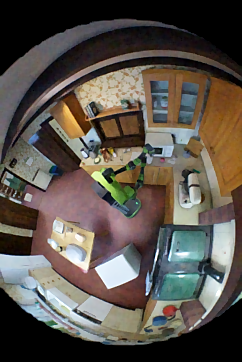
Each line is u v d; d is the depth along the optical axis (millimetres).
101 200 2365
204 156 1177
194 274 572
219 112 411
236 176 357
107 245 1789
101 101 1073
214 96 383
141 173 1267
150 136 1393
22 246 1669
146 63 343
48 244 2028
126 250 1142
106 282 789
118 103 1087
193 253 705
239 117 225
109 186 923
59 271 1552
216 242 640
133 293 1116
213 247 657
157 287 611
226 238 508
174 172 1286
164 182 1899
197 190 781
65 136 2325
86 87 854
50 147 2086
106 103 1102
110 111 1178
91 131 1651
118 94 956
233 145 358
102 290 1231
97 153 1841
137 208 1805
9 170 1615
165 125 1015
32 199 3253
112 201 1022
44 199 2980
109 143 1821
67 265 1643
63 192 2853
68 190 2831
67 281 1303
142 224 1860
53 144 2021
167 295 513
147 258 1489
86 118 1253
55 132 1919
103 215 2157
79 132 1366
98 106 1155
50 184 3289
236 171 357
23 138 1875
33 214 2485
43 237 2179
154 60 304
